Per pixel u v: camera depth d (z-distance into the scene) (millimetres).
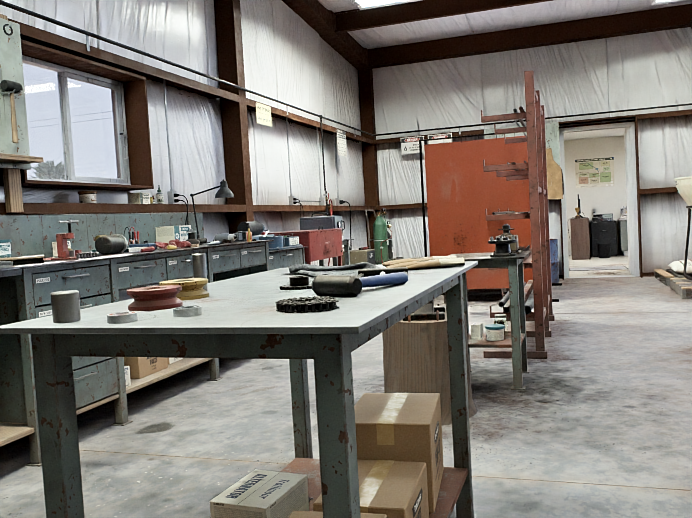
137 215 4794
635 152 9544
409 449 1882
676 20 9073
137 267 3778
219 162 6368
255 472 1852
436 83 10344
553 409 3473
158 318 1231
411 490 1644
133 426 3597
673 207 9426
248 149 6482
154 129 5384
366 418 1951
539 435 3085
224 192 5292
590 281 9332
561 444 2951
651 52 9375
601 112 9417
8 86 3587
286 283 1806
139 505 2551
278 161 7620
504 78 10018
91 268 3454
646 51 9397
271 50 7562
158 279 4002
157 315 1275
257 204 7153
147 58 5364
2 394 3171
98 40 4823
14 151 3696
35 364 1266
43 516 2501
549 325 5988
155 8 5464
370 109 10541
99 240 3925
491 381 4121
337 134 8949
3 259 3017
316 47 8901
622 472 2603
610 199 14232
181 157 5741
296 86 8190
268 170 7368
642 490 2429
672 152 9375
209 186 6173
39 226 3915
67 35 4524
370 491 1652
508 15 9085
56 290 3217
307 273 1975
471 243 6985
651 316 6157
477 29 9589
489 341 4074
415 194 10581
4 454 3251
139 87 4966
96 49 4455
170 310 1344
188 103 5903
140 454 3142
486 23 9351
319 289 1427
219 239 5315
